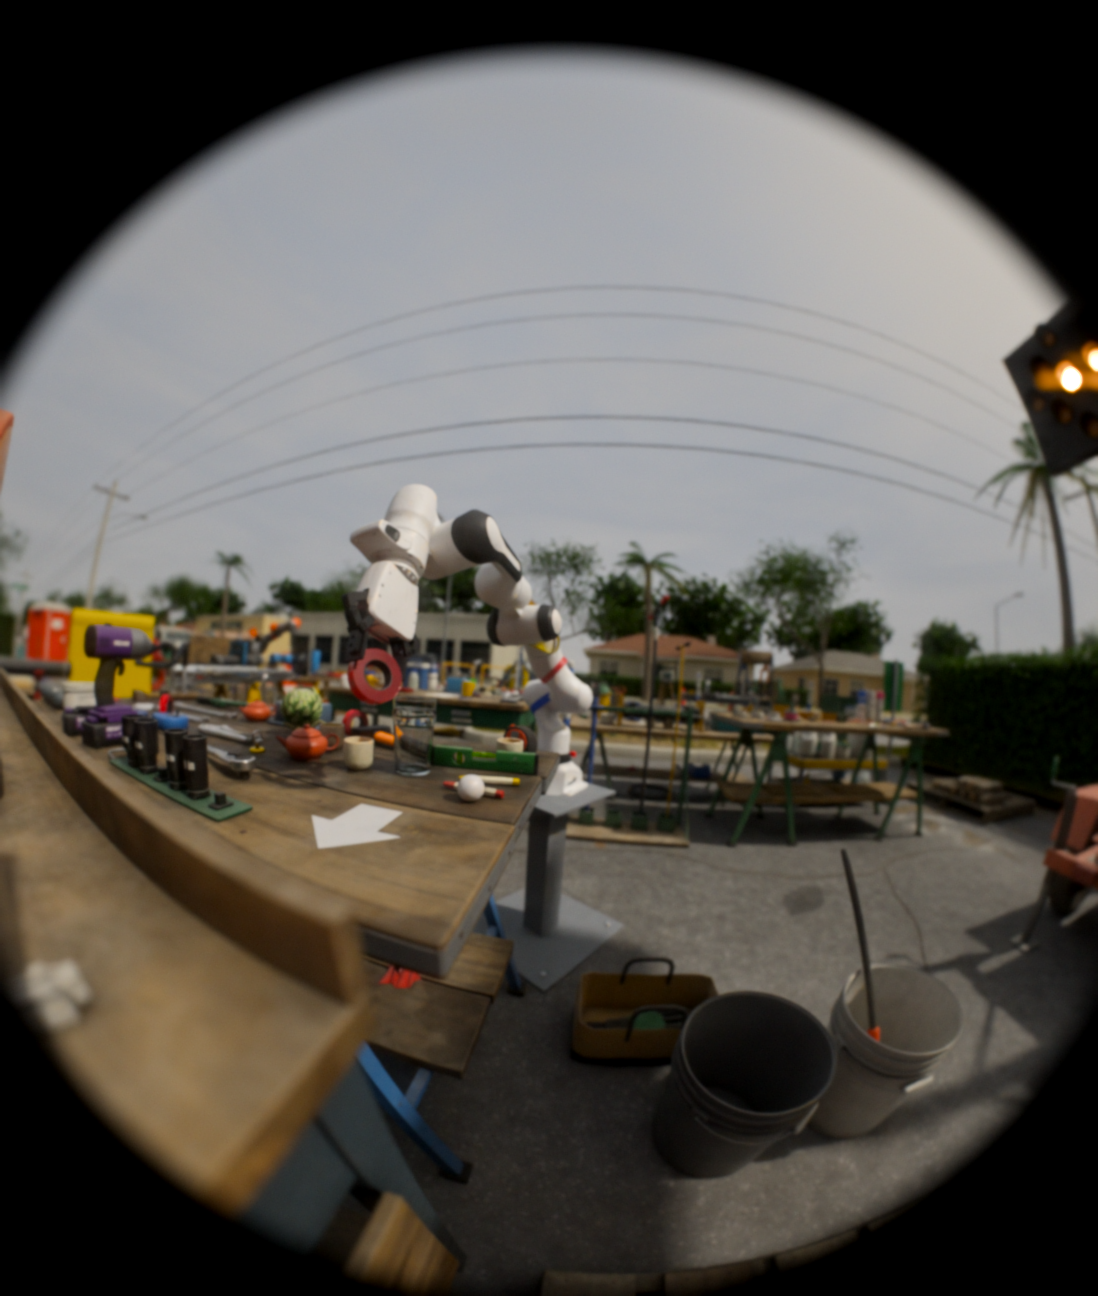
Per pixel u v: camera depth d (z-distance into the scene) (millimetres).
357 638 424
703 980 801
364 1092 101
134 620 1944
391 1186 83
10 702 237
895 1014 442
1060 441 468
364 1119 93
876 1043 317
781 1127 248
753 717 2210
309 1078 66
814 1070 352
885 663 2692
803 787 2257
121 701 788
